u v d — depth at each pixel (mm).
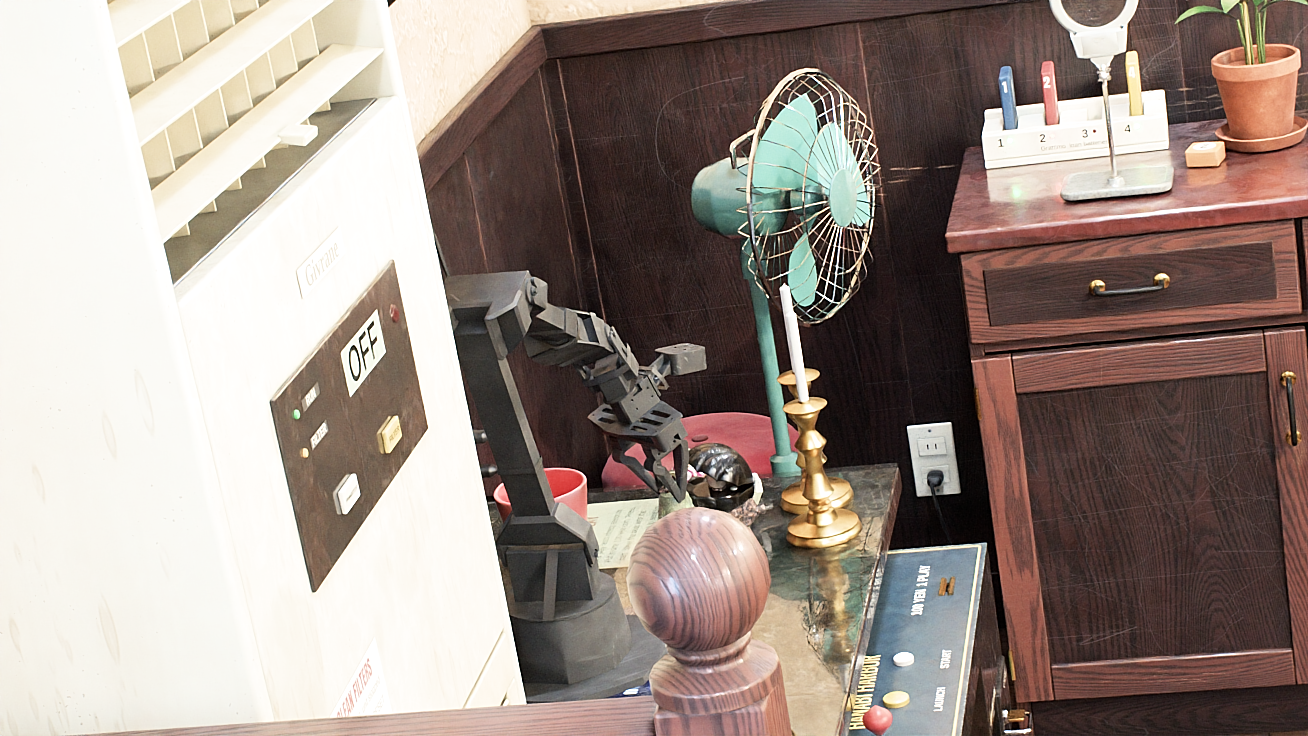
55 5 1605
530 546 2736
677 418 2877
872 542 2969
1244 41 3586
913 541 4119
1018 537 3617
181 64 1840
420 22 3390
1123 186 3489
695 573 1521
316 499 1883
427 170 3291
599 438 4090
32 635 1765
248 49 1888
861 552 2947
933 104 3873
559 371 3888
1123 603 3632
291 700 1808
